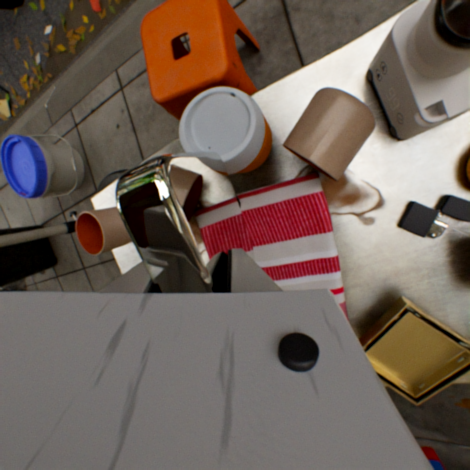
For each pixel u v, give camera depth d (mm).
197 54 520
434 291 280
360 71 251
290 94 285
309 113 223
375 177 275
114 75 976
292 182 298
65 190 1155
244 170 248
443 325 240
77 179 1112
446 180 248
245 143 199
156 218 72
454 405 819
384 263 295
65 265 1455
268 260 339
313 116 218
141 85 943
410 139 251
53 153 1014
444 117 183
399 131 236
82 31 1108
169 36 532
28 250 1312
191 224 79
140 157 1032
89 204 1225
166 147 363
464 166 239
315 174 287
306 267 323
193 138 222
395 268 292
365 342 276
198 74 531
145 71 926
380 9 620
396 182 268
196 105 212
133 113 990
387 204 278
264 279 85
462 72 171
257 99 300
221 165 154
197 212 87
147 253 78
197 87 544
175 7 508
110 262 1271
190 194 85
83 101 1074
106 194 433
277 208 314
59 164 1034
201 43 510
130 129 1016
